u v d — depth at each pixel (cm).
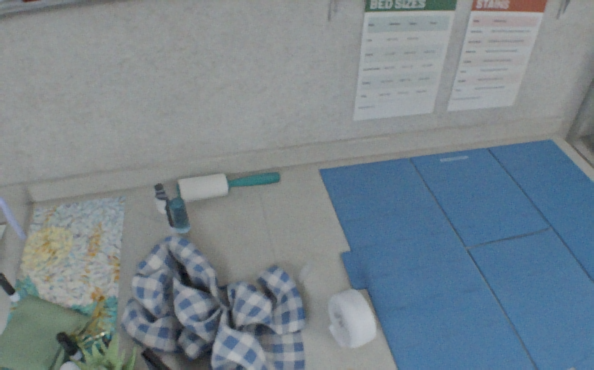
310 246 85.5
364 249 84.6
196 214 91.1
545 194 97.7
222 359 61.1
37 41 70.6
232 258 82.7
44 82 76.2
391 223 89.9
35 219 88.0
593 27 97.2
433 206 93.9
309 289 78.0
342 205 93.5
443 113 105.8
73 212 90.0
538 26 93.4
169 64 80.8
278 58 85.6
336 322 68.6
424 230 88.6
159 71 81.2
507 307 74.7
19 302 71.5
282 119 96.0
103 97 81.7
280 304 73.8
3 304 72.0
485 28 91.0
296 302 72.2
